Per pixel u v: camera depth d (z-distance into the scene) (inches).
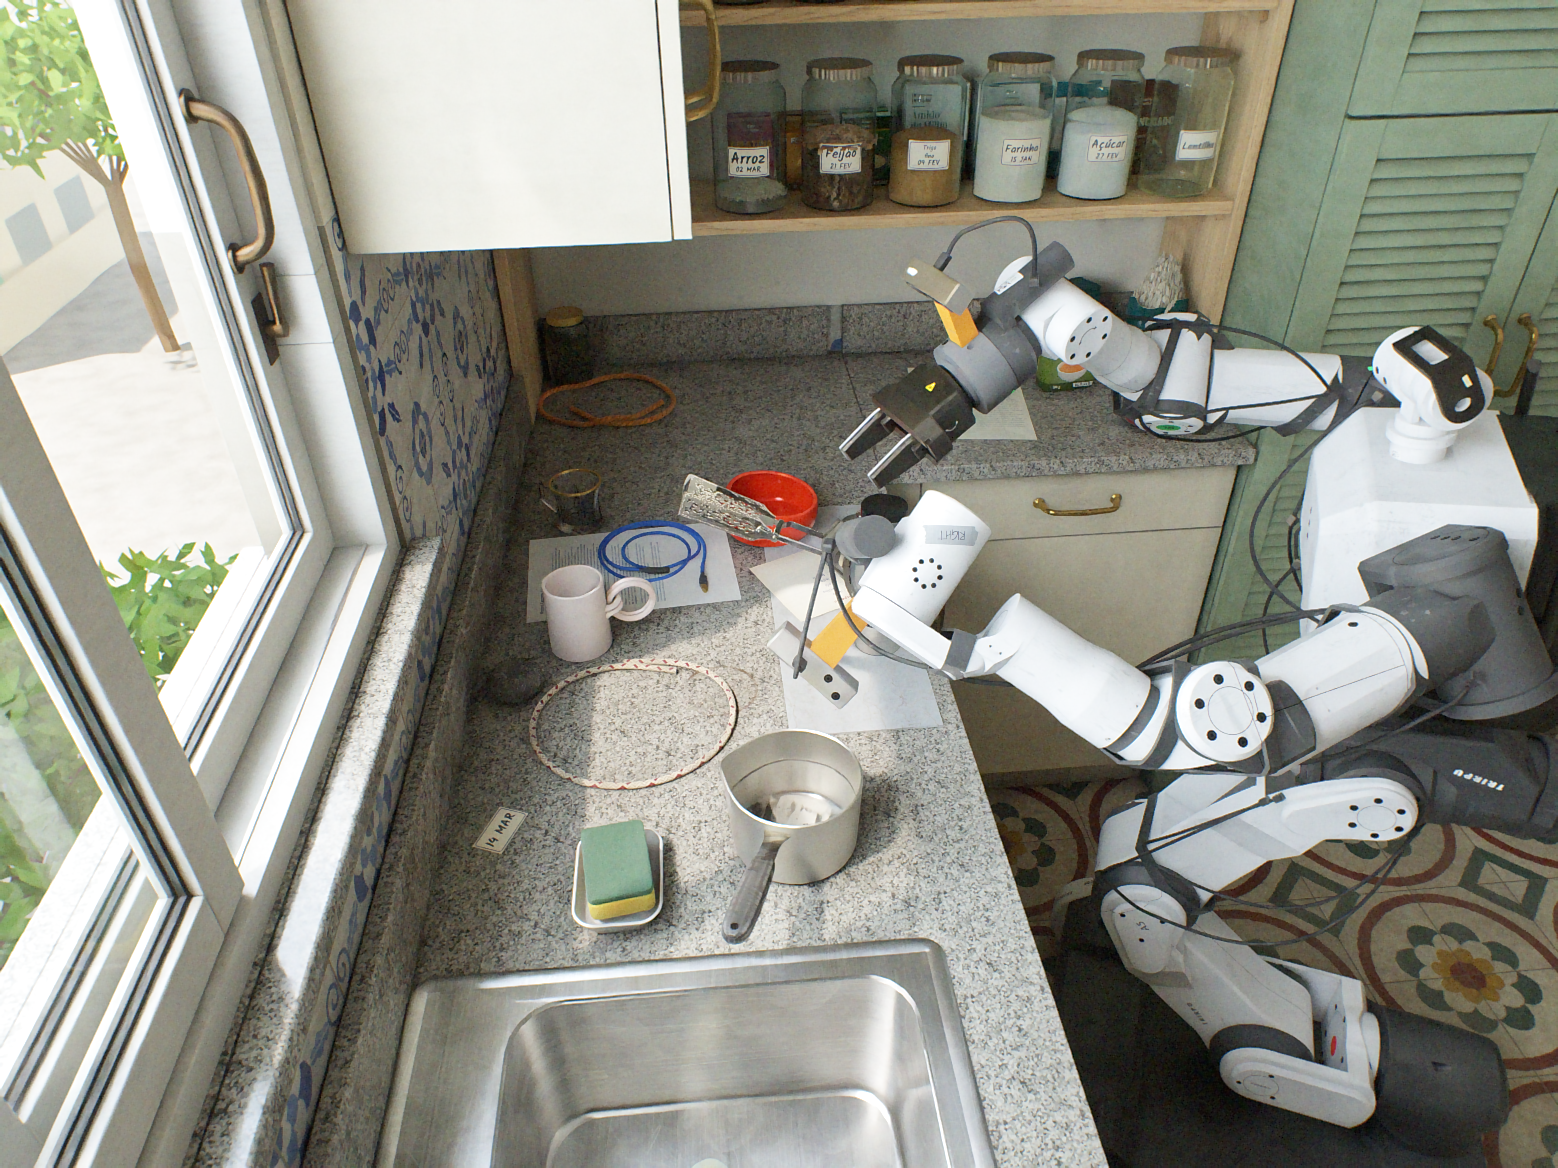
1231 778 57.83
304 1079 32.08
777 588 60.51
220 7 33.05
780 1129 42.66
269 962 29.69
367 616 41.35
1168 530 78.26
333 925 31.42
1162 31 75.25
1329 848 90.36
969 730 88.11
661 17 37.10
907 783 48.50
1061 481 74.99
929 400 43.88
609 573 62.16
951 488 74.54
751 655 55.98
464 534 57.64
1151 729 34.04
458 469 57.18
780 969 40.71
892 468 44.04
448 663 49.59
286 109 36.19
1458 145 62.25
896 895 43.52
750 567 62.48
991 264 83.88
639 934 42.18
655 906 42.68
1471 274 67.10
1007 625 34.22
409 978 40.13
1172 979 61.52
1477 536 36.72
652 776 49.07
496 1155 35.46
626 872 42.21
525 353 75.45
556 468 72.21
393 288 46.92
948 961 41.00
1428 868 88.53
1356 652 35.14
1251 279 72.76
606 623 55.64
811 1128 42.67
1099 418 77.01
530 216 40.50
